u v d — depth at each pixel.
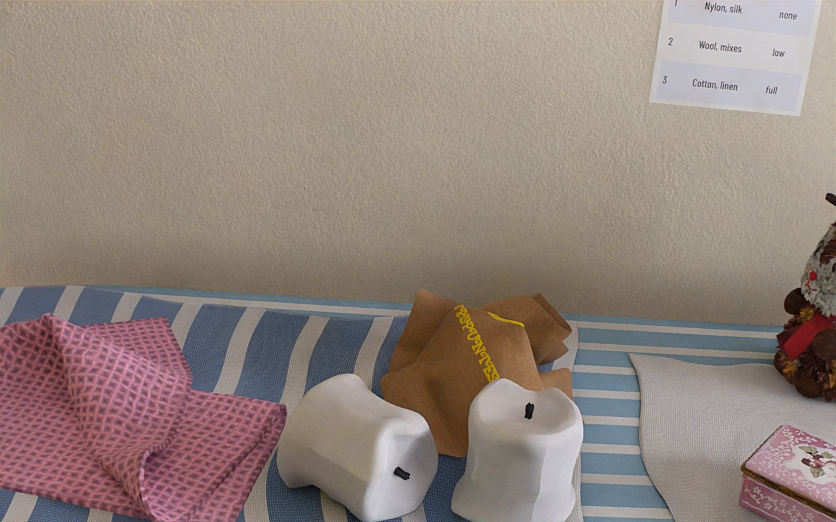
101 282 1.008
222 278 1.008
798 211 0.987
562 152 0.962
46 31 0.911
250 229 0.988
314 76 0.931
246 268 1.004
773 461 0.738
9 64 0.922
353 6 0.907
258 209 0.981
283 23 0.912
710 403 0.875
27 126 0.945
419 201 0.979
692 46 0.922
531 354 0.805
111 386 0.785
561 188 0.976
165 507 0.704
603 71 0.932
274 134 0.952
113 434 0.758
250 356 0.885
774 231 0.995
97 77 0.928
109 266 1.001
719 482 0.781
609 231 0.993
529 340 0.846
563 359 0.917
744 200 0.982
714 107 0.945
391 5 0.907
